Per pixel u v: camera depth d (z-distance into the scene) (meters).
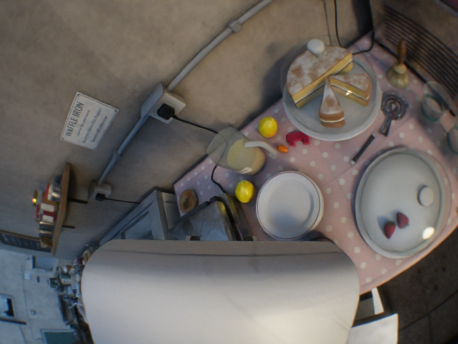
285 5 0.348
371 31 0.400
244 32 0.402
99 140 0.529
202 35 0.383
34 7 0.147
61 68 0.301
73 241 1.183
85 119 0.446
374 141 0.380
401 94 0.332
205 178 0.732
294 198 0.445
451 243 0.393
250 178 0.606
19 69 0.229
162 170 0.788
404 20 0.196
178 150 0.716
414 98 0.301
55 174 0.562
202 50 0.404
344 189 0.412
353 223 0.374
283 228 0.441
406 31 0.217
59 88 0.337
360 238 0.350
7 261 3.499
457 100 0.160
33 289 3.903
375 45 0.392
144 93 0.467
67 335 3.714
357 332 0.308
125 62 0.373
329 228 0.411
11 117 0.301
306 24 0.405
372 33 0.381
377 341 0.242
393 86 0.350
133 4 0.265
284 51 0.478
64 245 1.215
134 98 0.467
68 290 2.626
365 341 0.271
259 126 0.557
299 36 0.439
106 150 0.581
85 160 0.576
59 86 0.333
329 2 0.340
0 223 0.622
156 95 0.442
